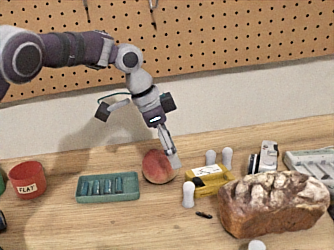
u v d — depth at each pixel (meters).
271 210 0.354
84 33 0.350
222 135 0.618
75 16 0.523
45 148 0.696
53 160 0.690
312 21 0.477
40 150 0.700
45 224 0.549
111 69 0.566
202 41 0.521
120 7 0.507
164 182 0.569
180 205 0.516
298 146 0.587
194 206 0.504
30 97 0.611
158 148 0.649
